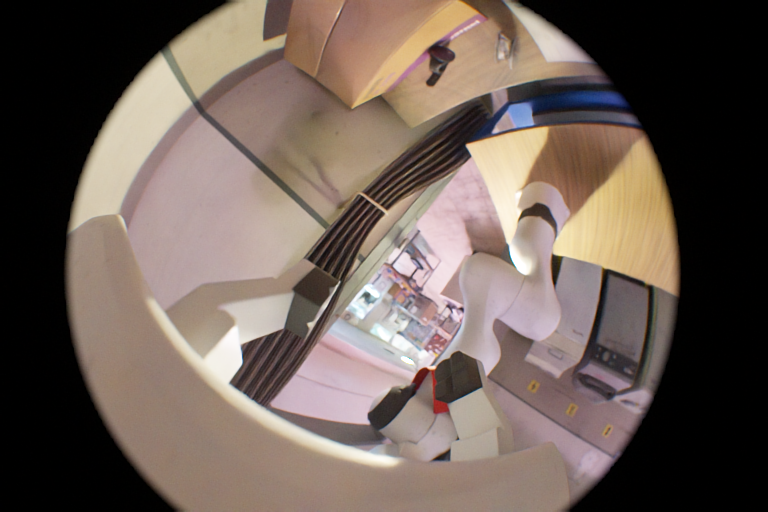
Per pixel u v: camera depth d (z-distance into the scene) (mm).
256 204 350
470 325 295
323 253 424
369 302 10019
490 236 1638
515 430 753
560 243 356
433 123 492
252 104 248
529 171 295
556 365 717
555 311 204
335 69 175
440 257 3041
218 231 320
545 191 275
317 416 2032
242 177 313
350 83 201
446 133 443
